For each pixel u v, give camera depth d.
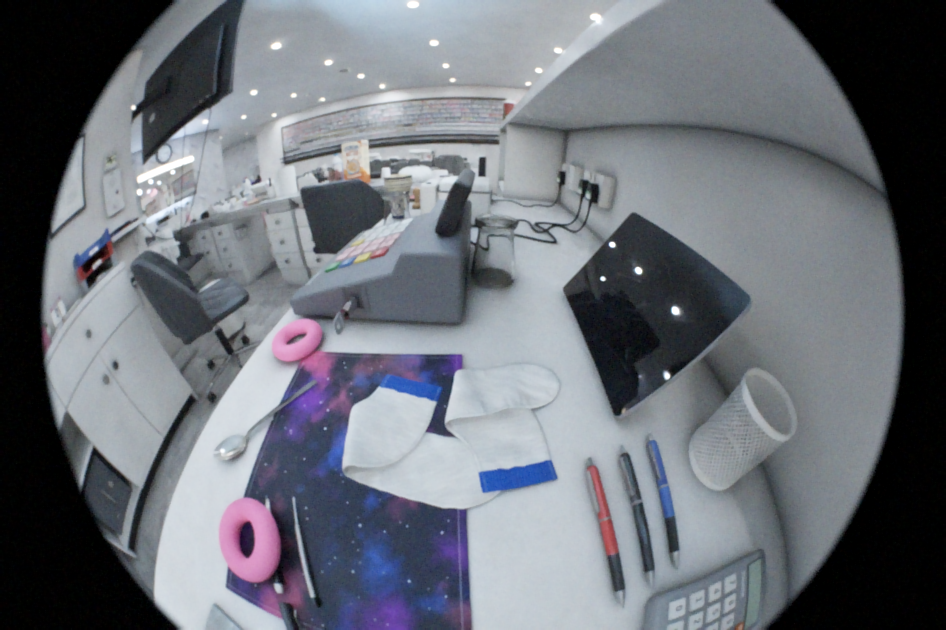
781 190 0.130
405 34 1.551
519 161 0.984
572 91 0.294
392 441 0.204
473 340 0.327
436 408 0.242
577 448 0.208
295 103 3.209
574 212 0.896
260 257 2.053
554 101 0.389
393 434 0.210
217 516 0.106
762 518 0.088
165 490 0.406
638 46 0.101
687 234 0.335
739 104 0.101
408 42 1.761
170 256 1.031
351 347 0.307
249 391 0.231
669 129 0.322
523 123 0.847
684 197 0.328
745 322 0.218
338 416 0.225
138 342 0.500
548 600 0.101
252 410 0.212
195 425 0.770
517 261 0.523
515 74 2.987
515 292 0.424
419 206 0.870
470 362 0.296
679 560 0.100
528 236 0.637
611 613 0.080
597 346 0.292
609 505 0.159
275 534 0.104
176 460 0.567
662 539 0.122
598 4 0.773
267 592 0.071
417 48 1.961
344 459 0.177
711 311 0.173
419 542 0.140
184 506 0.093
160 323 0.853
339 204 1.187
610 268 0.333
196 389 0.948
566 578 0.114
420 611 0.094
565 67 0.202
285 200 1.468
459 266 0.294
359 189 1.191
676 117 0.251
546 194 1.061
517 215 0.830
